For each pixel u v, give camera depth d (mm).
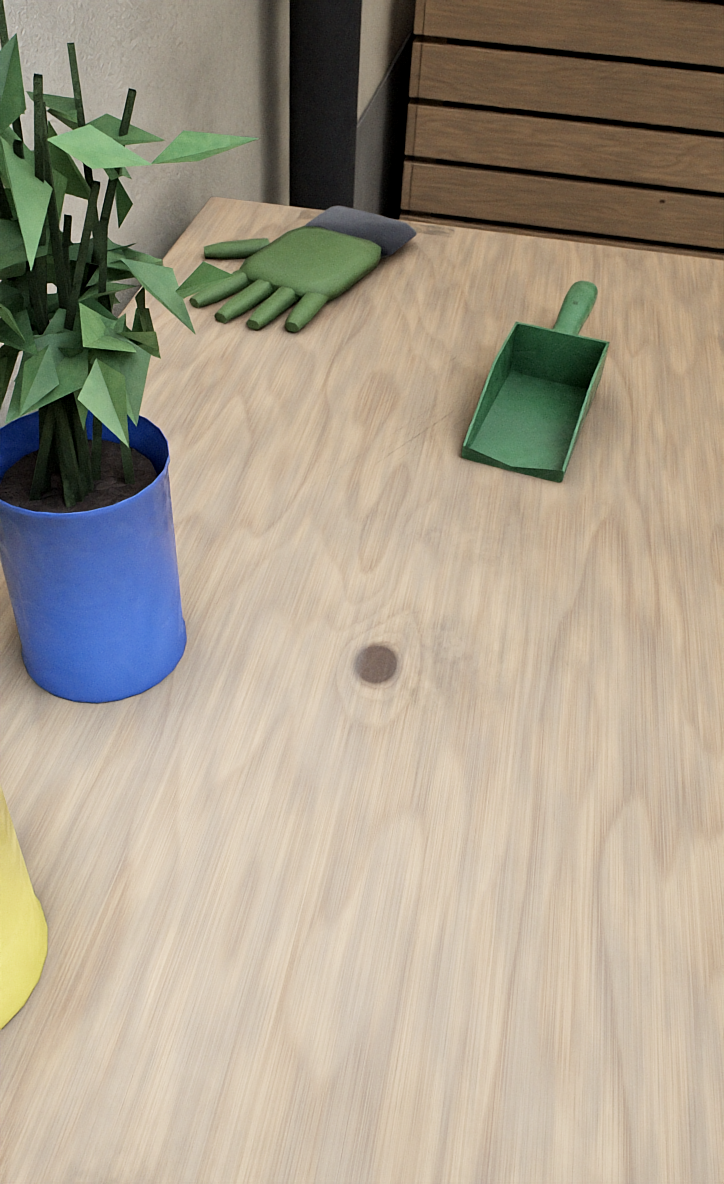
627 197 2295
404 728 568
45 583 513
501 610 642
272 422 784
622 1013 454
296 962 464
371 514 707
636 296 972
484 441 776
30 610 533
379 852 509
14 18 698
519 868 506
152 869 495
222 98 1168
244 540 680
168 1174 398
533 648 619
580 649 620
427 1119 417
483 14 2109
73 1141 405
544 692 593
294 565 664
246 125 1278
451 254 1020
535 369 845
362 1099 422
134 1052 431
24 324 428
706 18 2041
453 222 2406
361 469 745
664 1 2036
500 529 702
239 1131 410
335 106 1318
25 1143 403
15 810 516
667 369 873
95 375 424
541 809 533
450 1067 433
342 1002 451
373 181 2297
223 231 1033
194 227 1036
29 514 482
